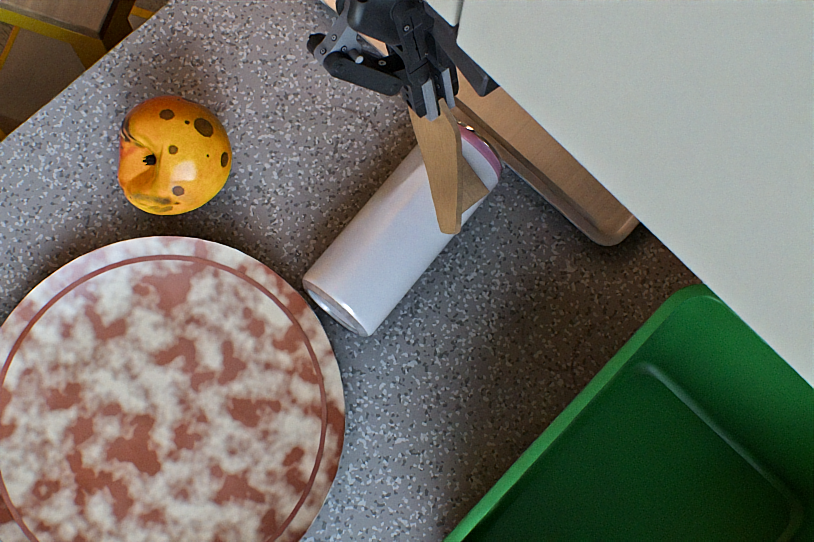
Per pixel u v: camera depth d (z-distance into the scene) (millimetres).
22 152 788
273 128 795
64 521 712
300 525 703
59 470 724
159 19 814
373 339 759
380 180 787
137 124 718
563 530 727
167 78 803
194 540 712
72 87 800
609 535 727
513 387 753
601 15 197
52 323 739
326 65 604
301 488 713
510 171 790
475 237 778
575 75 222
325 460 715
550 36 218
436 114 685
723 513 731
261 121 796
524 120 795
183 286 750
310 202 782
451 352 758
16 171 784
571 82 226
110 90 800
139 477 724
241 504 720
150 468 725
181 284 750
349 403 749
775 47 164
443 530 730
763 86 174
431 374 754
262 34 812
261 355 744
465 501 734
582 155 248
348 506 732
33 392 732
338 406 721
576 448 740
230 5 818
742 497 734
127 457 727
